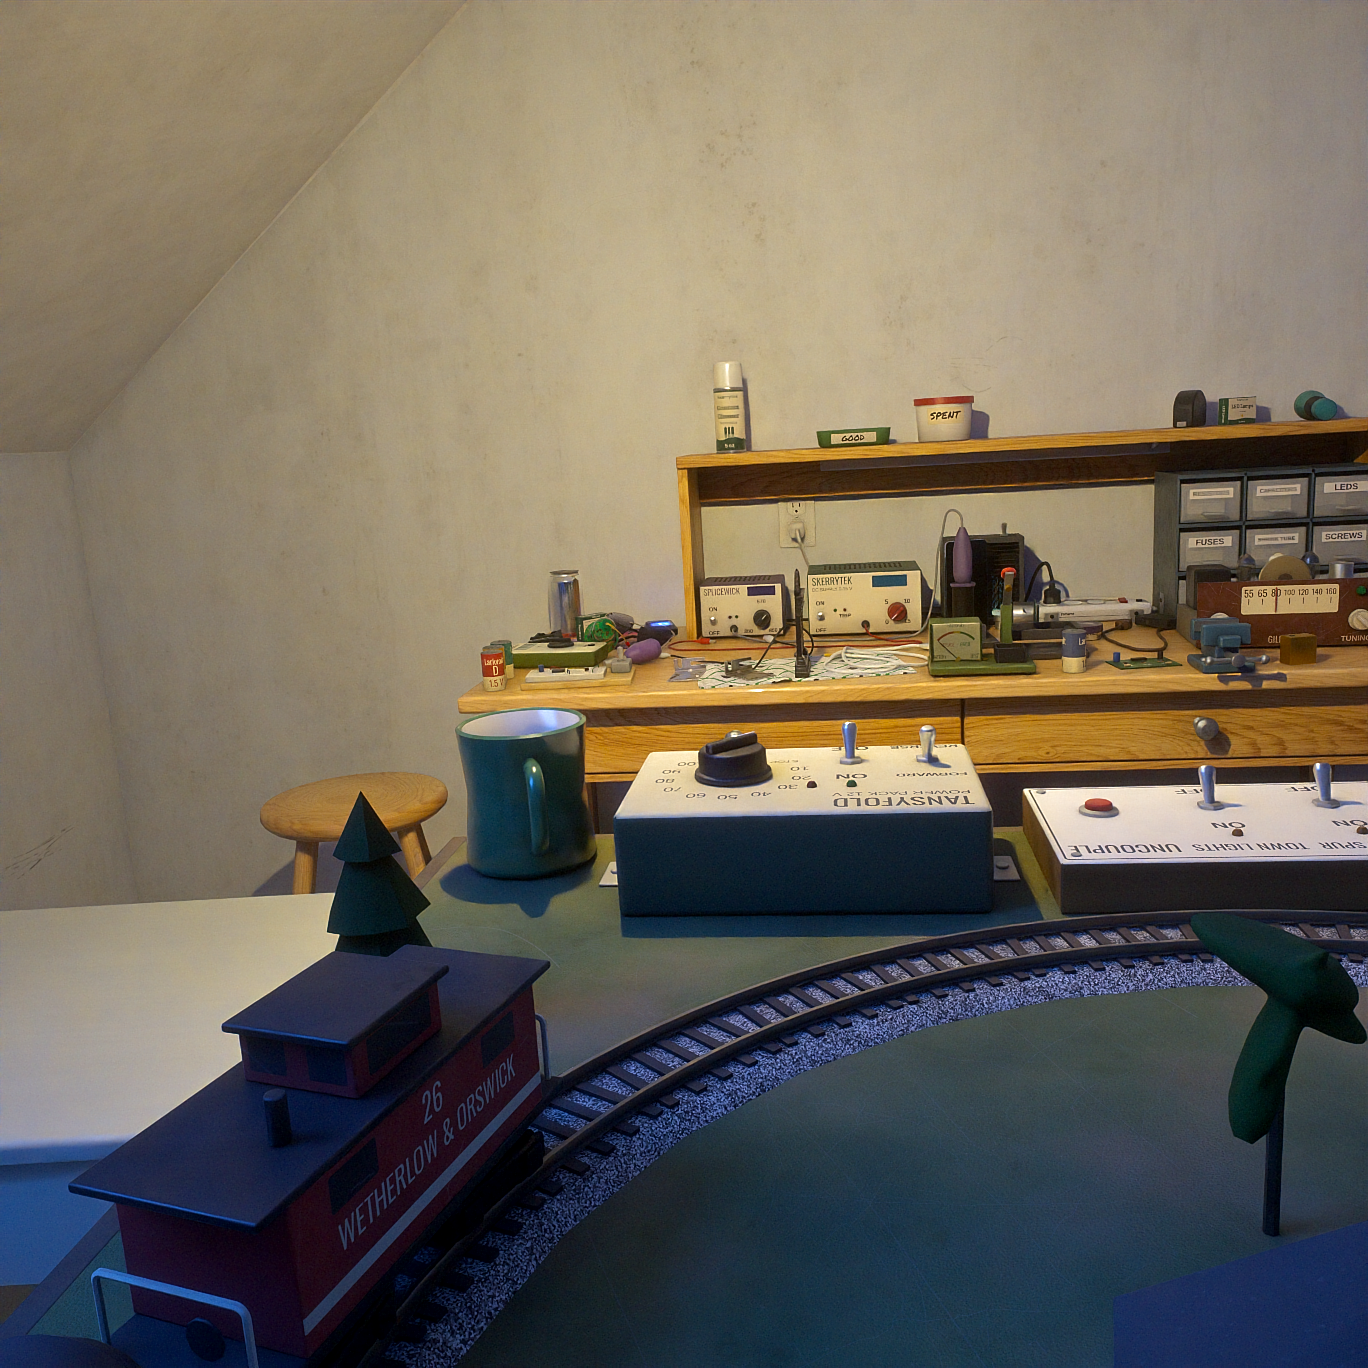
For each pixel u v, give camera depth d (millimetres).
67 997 1300
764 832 674
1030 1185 433
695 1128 480
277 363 2395
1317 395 2106
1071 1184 432
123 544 2508
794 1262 400
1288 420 2208
